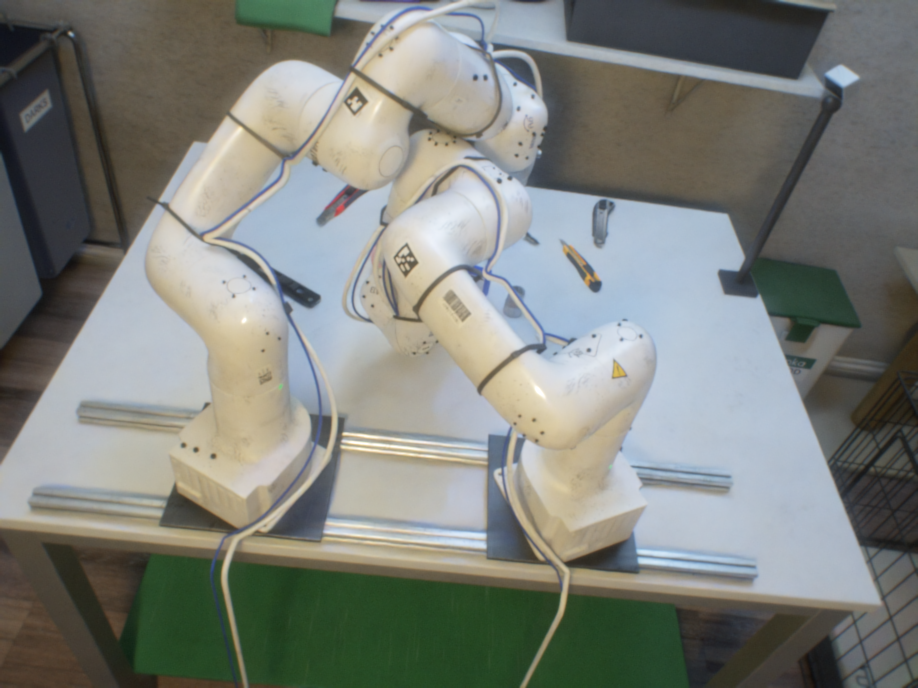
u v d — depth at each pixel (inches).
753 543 35.71
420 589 55.67
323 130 25.15
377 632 52.86
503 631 54.19
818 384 90.90
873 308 85.95
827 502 38.17
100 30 69.37
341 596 54.42
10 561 62.13
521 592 56.62
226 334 25.71
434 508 34.68
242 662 35.93
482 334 24.91
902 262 74.91
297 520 32.09
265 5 52.09
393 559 32.66
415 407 38.98
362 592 54.86
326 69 70.45
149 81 72.67
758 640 41.05
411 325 34.04
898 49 65.08
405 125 25.95
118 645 45.26
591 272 48.70
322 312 43.22
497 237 27.61
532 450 32.90
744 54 54.10
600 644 54.49
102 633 42.39
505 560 32.22
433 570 34.05
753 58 54.26
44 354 78.69
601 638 54.83
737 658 43.18
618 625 55.75
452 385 40.47
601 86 69.59
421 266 25.65
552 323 45.31
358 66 24.45
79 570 38.17
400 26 24.11
